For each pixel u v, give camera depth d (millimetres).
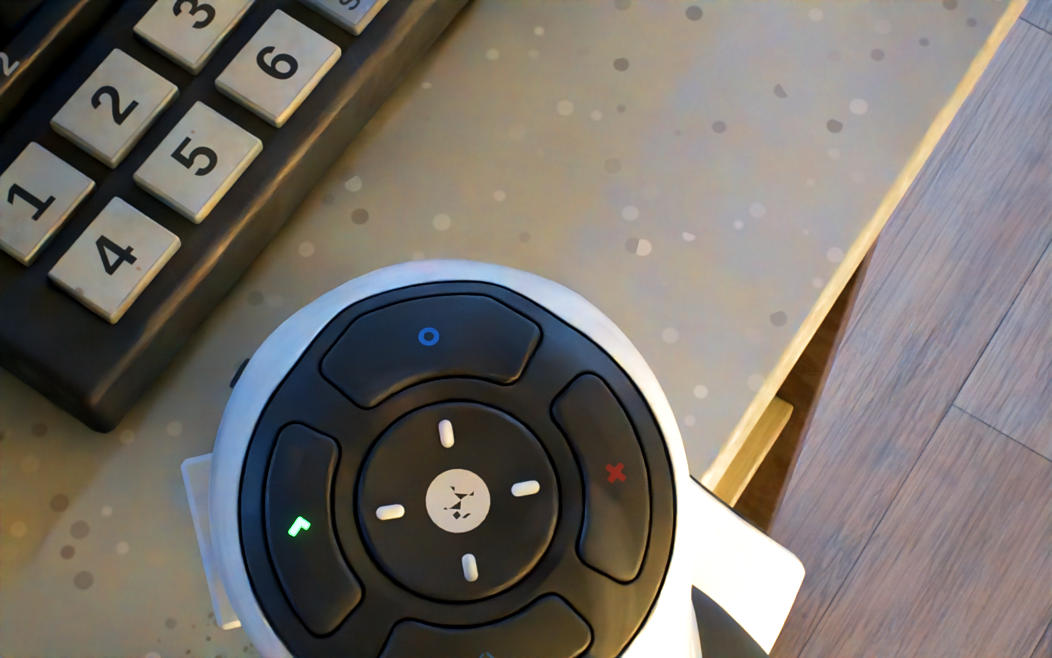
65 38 691
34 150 678
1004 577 1590
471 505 315
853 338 1670
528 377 319
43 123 688
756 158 721
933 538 1603
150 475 677
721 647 364
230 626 509
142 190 678
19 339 657
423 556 312
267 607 313
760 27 742
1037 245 1701
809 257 706
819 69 735
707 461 678
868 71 735
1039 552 1598
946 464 1627
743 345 694
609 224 712
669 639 321
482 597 311
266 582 313
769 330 696
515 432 317
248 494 317
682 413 684
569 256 707
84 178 674
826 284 702
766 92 732
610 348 326
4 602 661
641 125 727
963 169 1729
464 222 712
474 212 714
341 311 330
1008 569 1593
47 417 685
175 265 667
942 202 1717
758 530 472
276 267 706
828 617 1579
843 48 738
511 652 309
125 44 699
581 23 743
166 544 668
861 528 1607
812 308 699
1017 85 1760
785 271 704
